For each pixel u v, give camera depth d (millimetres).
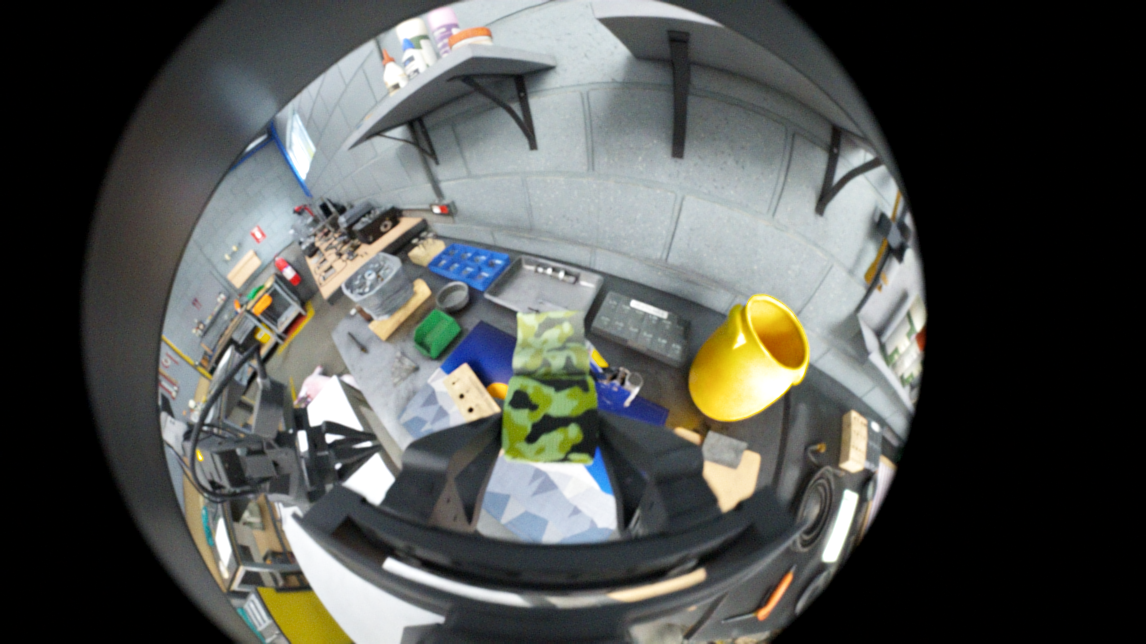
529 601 158
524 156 471
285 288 2758
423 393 478
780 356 183
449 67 173
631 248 483
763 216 206
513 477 324
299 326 2716
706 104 156
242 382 1164
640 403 347
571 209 514
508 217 674
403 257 1656
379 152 775
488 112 414
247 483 94
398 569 208
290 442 148
